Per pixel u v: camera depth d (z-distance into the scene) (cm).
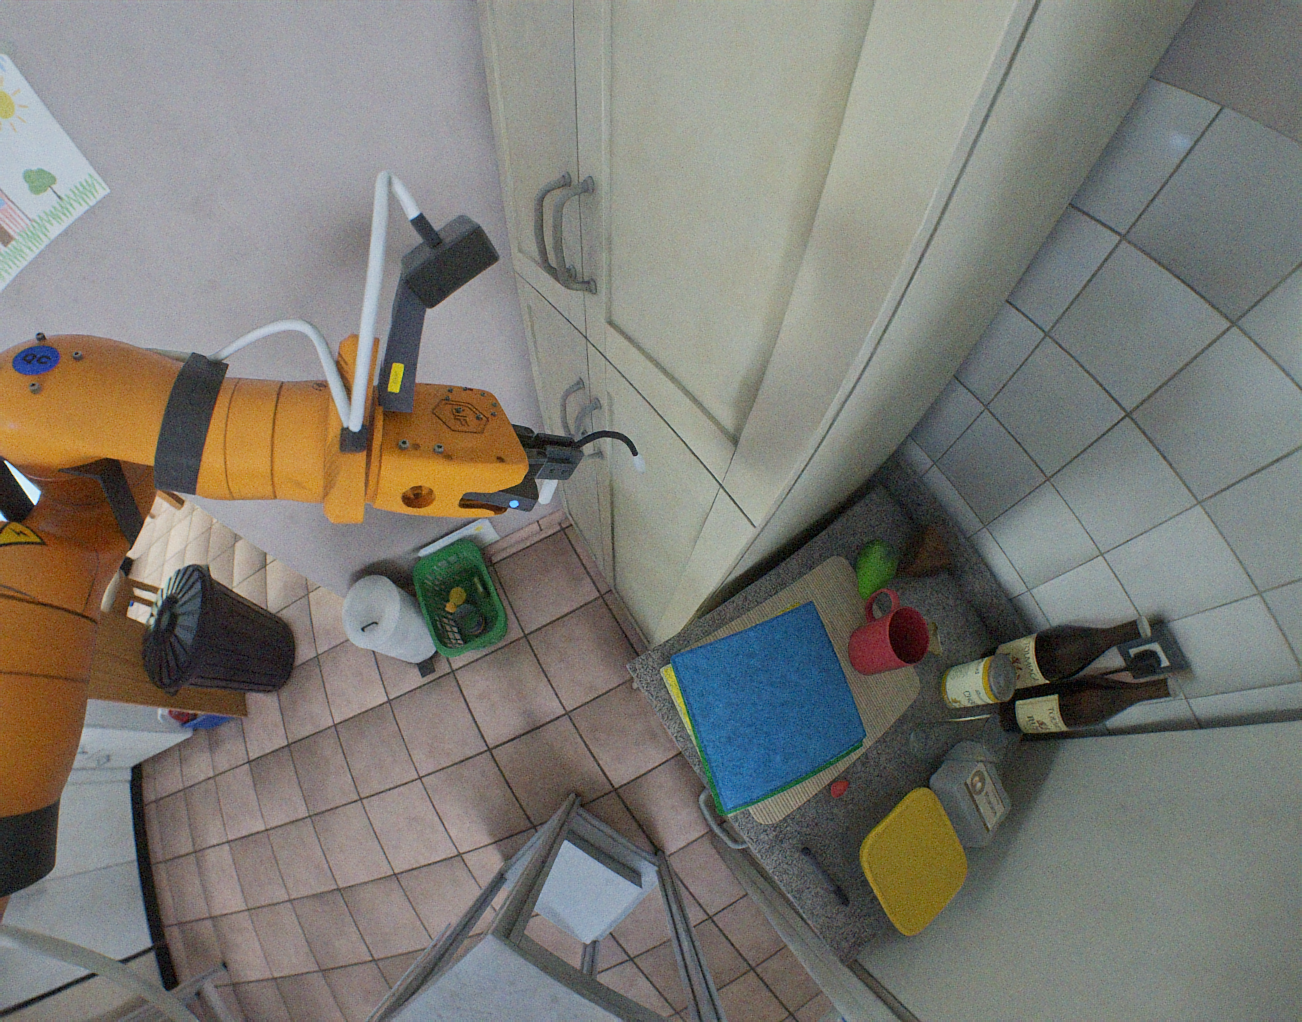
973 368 35.6
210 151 14.7
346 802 88.1
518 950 22.6
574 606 138.1
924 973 14.2
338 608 130.1
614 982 60.9
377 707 111.3
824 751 36.8
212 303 29.4
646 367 37.0
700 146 15.7
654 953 68.2
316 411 13.7
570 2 11.3
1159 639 15.4
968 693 34.3
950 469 46.6
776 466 26.5
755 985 57.8
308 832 77.0
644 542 70.0
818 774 35.9
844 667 43.3
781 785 34.9
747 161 14.1
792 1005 50.6
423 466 17.8
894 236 10.2
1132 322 13.1
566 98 20.2
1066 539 29.1
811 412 20.8
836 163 10.0
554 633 132.5
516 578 142.9
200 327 30.1
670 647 45.6
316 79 16.5
